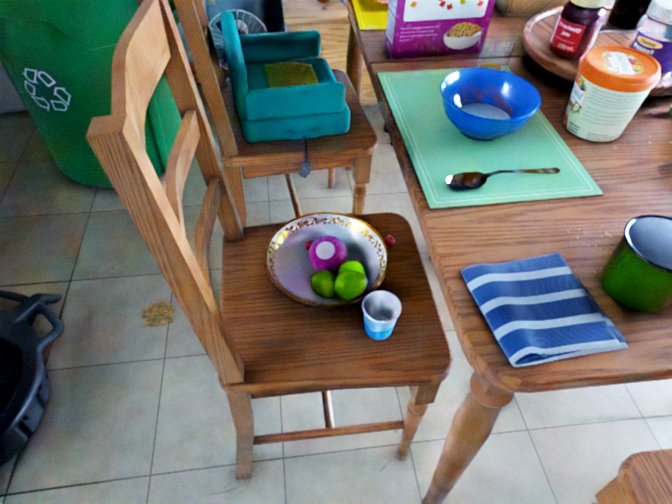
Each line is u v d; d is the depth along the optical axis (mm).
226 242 1072
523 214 719
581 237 691
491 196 736
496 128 767
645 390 1370
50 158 1956
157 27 714
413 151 804
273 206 1813
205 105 2238
